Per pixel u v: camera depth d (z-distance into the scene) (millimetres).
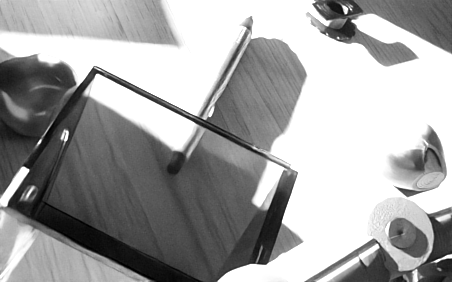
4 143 388
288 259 190
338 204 441
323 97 497
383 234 196
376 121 500
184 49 480
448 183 213
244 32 493
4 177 375
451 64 575
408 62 556
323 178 450
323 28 543
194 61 476
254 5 535
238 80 479
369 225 196
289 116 474
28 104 373
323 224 427
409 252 197
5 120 380
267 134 457
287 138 461
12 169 379
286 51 514
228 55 473
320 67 516
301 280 187
